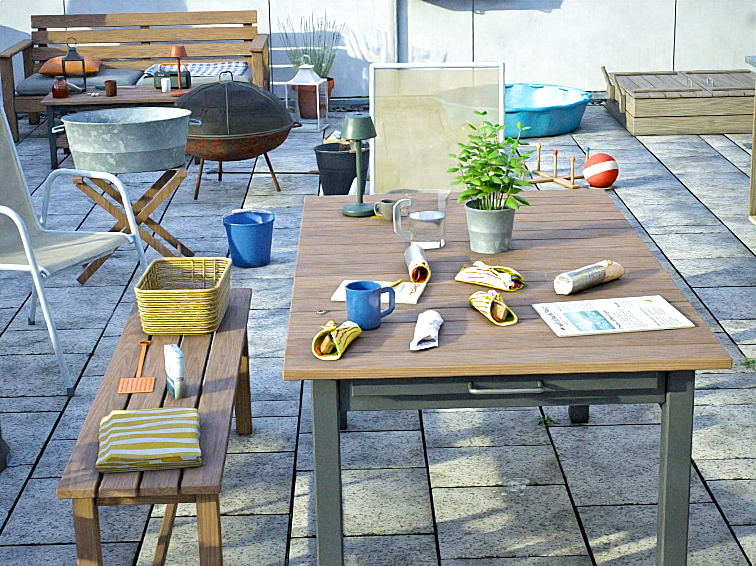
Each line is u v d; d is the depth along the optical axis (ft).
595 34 33.794
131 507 13.451
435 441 14.815
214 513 10.752
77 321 18.911
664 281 11.716
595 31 33.774
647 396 10.367
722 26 33.799
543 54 33.904
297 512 13.283
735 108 30.097
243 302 14.596
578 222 13.623
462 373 9.921
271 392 16.260
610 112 32.837
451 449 14.606
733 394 15.909
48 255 16.878
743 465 14.075
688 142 29.477
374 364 9.959
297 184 26.480
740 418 15.235
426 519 13.084
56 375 16.941
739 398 15.791
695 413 15.394
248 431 15.083
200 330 13.618
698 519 12.972
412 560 12.337
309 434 15.058
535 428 15.088
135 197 25.743
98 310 19.353
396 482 13.867
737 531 12.728
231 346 13.294
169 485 10.382
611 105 32.686
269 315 18.973
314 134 31.164
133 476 10.545
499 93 17.420
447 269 12.184
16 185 17.913
